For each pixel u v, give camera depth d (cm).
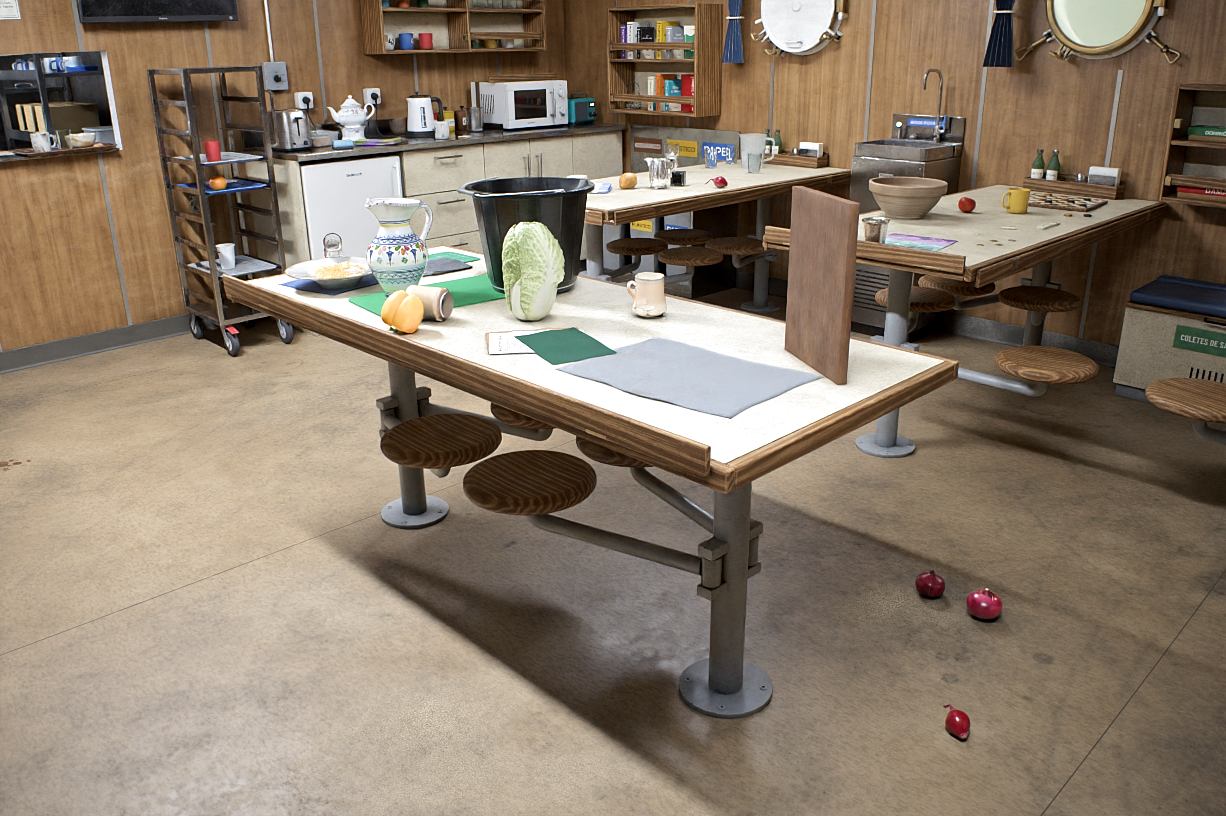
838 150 494.8
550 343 204.6
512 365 193.8
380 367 433.7
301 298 248.4
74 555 273.5
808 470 323.9
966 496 303.6
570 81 622.2
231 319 447.6
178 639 233.9
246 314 454.8
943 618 239.2
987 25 422.9
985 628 234.7
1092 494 303.4
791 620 239.7
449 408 283.4
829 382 181.9
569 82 623.1
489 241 242.2
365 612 245.1
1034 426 358.1
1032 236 317.9
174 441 354.1
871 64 468.4
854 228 169.9
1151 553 267.3
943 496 303.8
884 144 464.5
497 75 551.2
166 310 480.9
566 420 167.2
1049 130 416.1
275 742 198.6
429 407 286.1
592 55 602.1
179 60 454.8
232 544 279.4
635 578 259.7
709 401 172.7
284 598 251.6
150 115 451.9
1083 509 293.7
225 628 238.4
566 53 618.1
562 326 220.1
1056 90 409.4
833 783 185.9
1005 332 455.2
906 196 340.0
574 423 165.8
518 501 204.3
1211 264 383.2
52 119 548.5
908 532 281.8
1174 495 301.6
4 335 430.5
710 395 175.5
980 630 233.9
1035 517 289.3
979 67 430.8
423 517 292.1
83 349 456.8
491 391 181.4
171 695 213.1
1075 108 405.7
